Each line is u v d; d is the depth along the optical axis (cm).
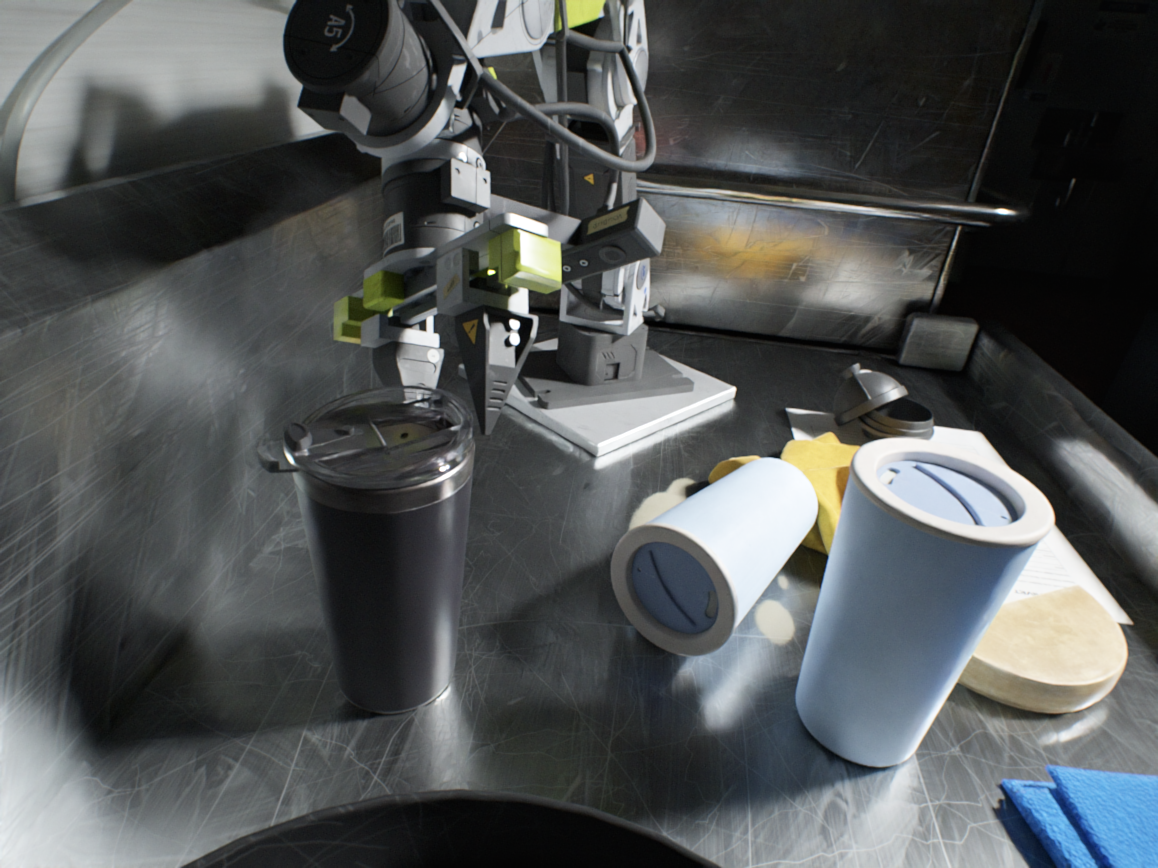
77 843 33.2
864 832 36.5
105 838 33.5
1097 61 408.6
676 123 87.7
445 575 37.0
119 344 35.2
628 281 70.7
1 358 28.9
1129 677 47.5
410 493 32.5
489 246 34.3
